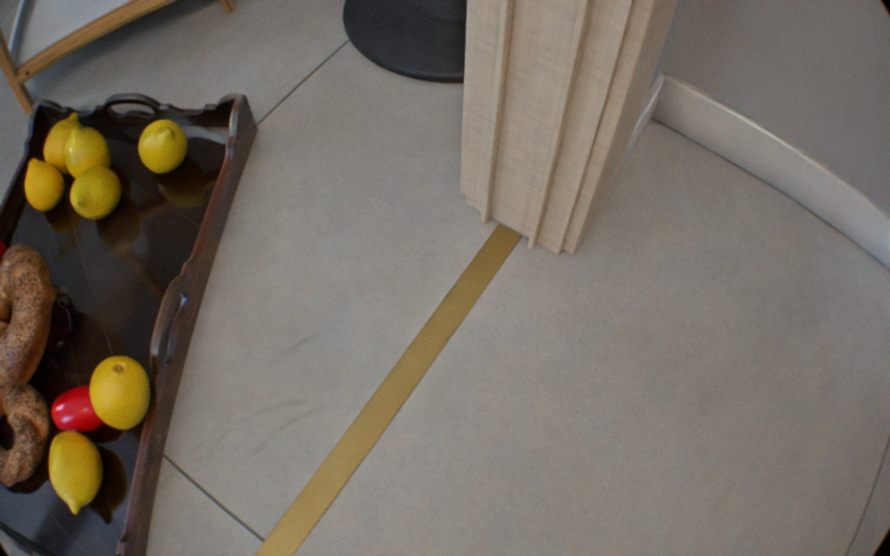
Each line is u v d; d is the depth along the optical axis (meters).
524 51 0.477
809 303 0.655
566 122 0.514
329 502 0.553
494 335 0.637
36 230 0.679
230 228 0.696
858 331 0.636
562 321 0.645
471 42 0.515
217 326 0.638
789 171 0.694
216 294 0.656
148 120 0.747
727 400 0.601
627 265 0.677
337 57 0.831
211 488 0.555
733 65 0.646
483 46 0.499
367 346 0.630
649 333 0.638
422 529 0.543
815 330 0.638
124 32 0.882
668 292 0.661
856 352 0.623
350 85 0.804
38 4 0.830
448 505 0.554
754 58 0.618
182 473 0.561
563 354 0.627
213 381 0.609
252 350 0.626
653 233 0.698
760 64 0.619
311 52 0.837
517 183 0.624
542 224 0.654
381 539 0.538
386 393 0.605
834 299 0.657
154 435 0.549
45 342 0.523
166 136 0.654
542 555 0.531
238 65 0.828
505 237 0.691
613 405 0.601
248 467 0.567
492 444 0.583
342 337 0.634
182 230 0.678
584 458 0.576
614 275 0.671
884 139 0.558
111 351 0.605
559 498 0.557
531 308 0.652
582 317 0.647
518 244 0.689
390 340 0.633
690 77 0.701
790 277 0.671
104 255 0.661
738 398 0.602
